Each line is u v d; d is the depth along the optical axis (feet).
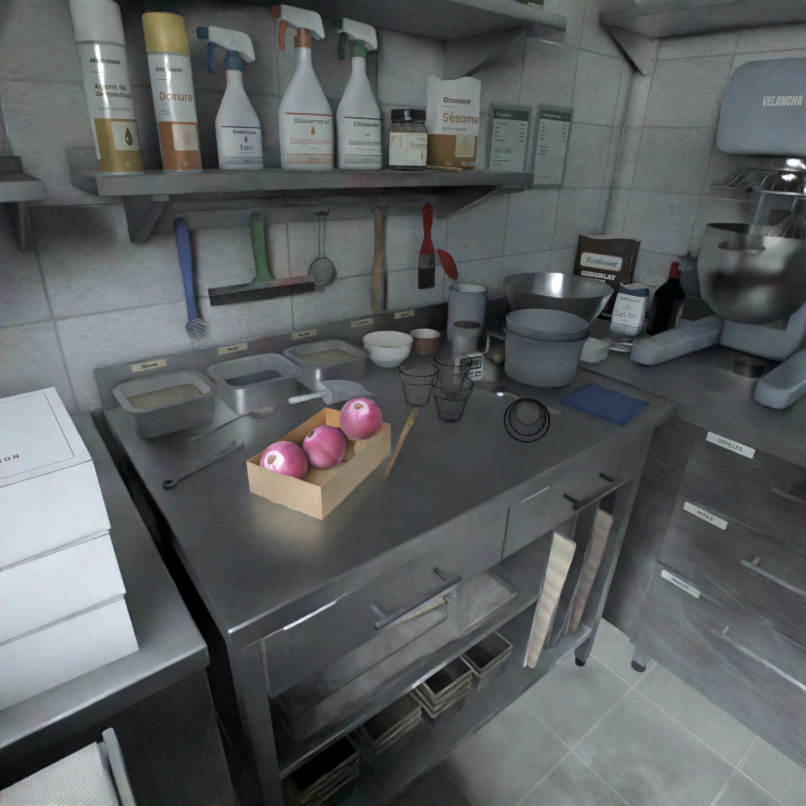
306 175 3.034
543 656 4.622
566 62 5.017
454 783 4.161
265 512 2.588
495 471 2.971
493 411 3.657
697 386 4.147
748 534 3.806
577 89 5.244
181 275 3.566
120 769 1.498
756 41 4.732
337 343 4.301
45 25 2.657
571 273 6.319
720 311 4.122
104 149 2.475
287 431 3.330
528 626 4.327
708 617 4.223
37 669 1.651
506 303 5.571
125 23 2.862
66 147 2.910
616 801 4.044
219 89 3.282
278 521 2.528
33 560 1.530
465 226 4.992
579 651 5.089
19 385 3.197
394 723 3.866
